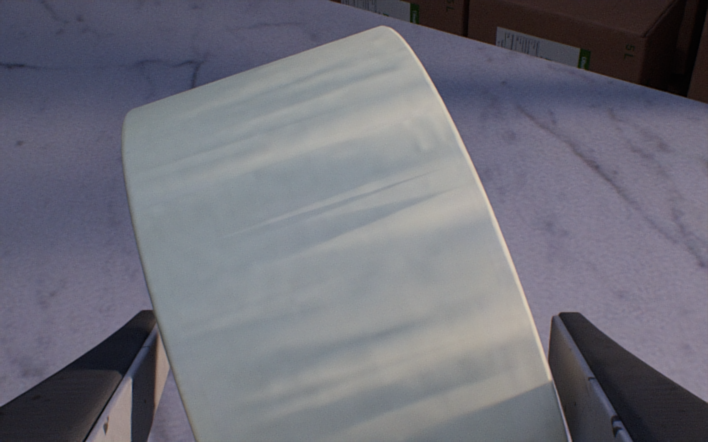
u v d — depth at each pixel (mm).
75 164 669
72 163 670
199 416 129
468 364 131
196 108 155
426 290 131
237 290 132
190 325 131
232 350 130
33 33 823
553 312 542
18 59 789
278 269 132
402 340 130
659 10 1266
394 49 154
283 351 130
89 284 572
